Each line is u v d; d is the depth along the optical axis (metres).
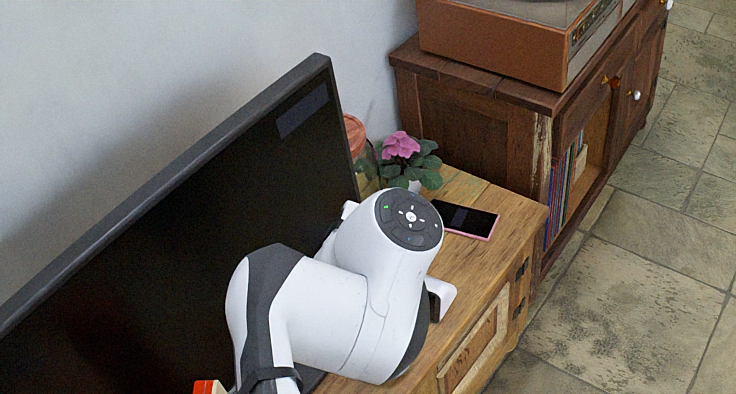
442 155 1.476
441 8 1.204
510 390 1.521
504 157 1.341
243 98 1.079
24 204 0.799
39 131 0.782
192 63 0.959
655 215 1.862
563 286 1.728
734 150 2.014
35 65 0.742
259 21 1.040
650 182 1.966
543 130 1.209
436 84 1.323
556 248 1.662
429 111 1.403
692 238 1.773
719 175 1.941
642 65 1.753
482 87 1.224
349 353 0.522
